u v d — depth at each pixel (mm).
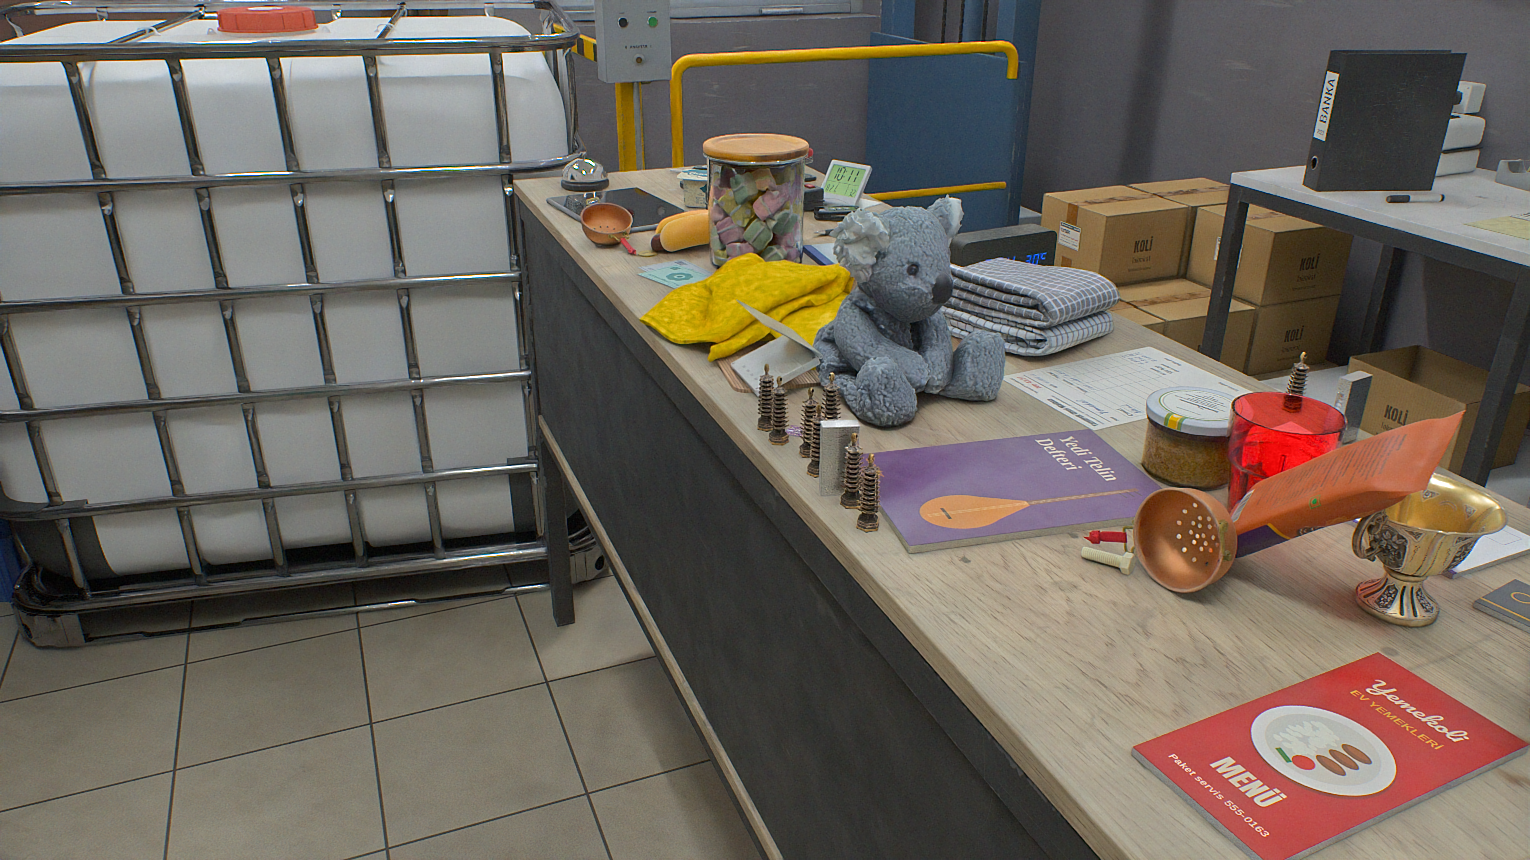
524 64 2144
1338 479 730
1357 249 3357
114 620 2413
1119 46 4177
